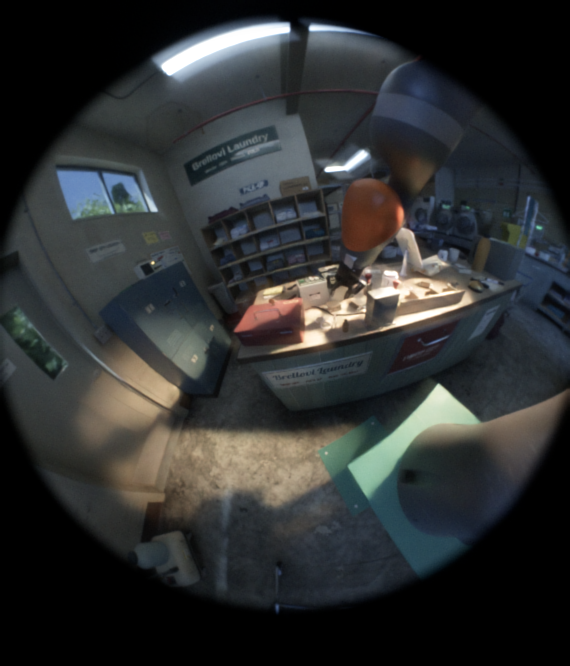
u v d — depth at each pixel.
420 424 0.200
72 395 0.312
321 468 0.674
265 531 0.363
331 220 6.449
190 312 1.201
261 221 1.854
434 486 0.070
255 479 0.676
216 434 1.004
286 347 0.474
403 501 0.096
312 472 0.665
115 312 0.585
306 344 0.462
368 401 0.958
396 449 0.185
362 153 1.588
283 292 0.788
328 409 1.012
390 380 0.740
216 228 1.863
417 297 0.434
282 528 0.377
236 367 1.637
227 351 1.701
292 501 0.525
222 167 1.300
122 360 0.729
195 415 1.188
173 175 1.234
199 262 2.025
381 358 0.566
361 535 0.251
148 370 0.948
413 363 0.631
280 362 0.546
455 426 0.126
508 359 0.509
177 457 0.816
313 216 1.495
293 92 0.493
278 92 0.567
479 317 0.431
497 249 0.313
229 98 0.525
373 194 0.162
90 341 0.495
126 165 0.561
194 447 0.906
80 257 0.416
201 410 1.231
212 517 0.424
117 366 0.668
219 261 1.940
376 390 0.824
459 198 2.438
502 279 0.328
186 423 1.117
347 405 0.986
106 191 0.515
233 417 1.126
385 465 0.169
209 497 0.553
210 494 0.574
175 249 1.492
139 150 0.612
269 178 1.474
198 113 0.592
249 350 0.508
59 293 0.288
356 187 0.177
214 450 0.882
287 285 0.906
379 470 0.166
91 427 0.355
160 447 0.826
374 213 0.180
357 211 0.200
